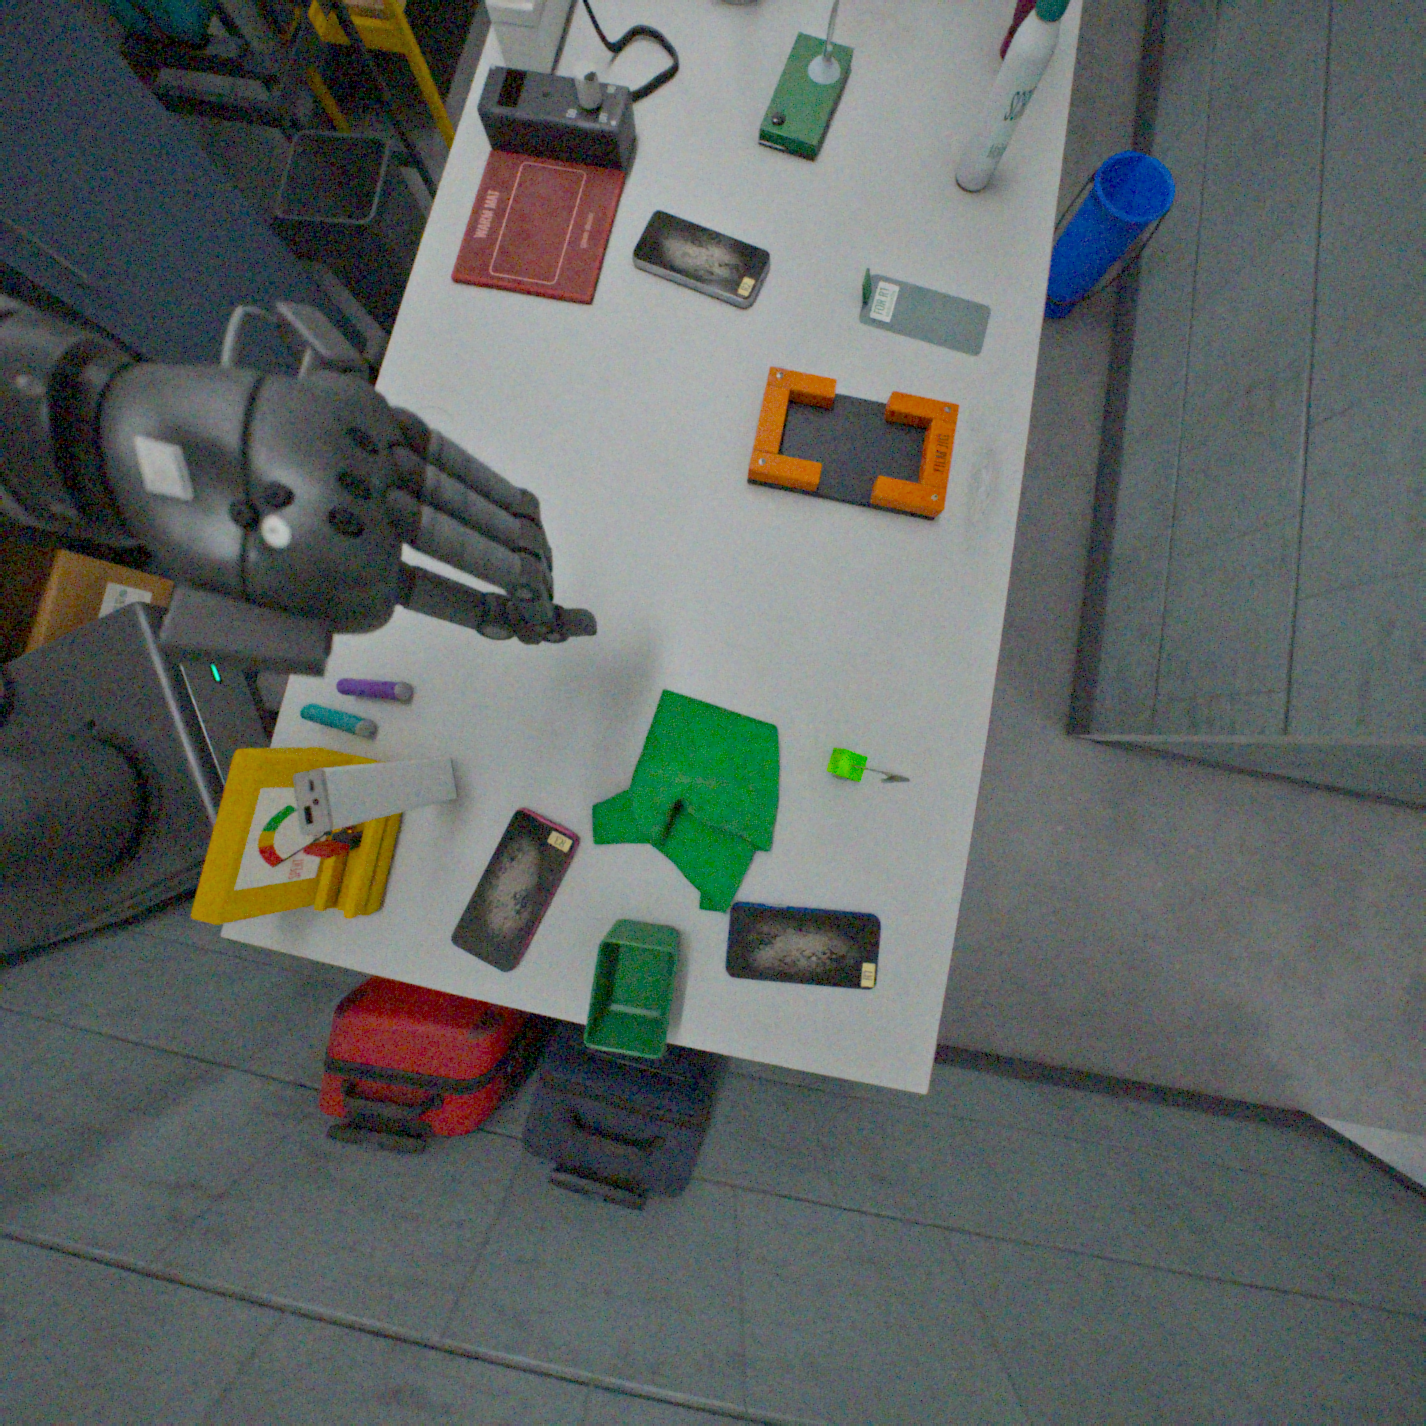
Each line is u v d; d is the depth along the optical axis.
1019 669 1.154
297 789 0.207
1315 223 0.773
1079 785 1.129
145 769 0.330
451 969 0.306
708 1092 0.610
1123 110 1.302
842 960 0.298
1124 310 1.204
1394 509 0.610
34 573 0.766
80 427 0.079
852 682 0.323
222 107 0.830
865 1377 0.451
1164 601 0.939
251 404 0.088
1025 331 0.347
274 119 0.835
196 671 0.363
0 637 0.755
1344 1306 0.611
